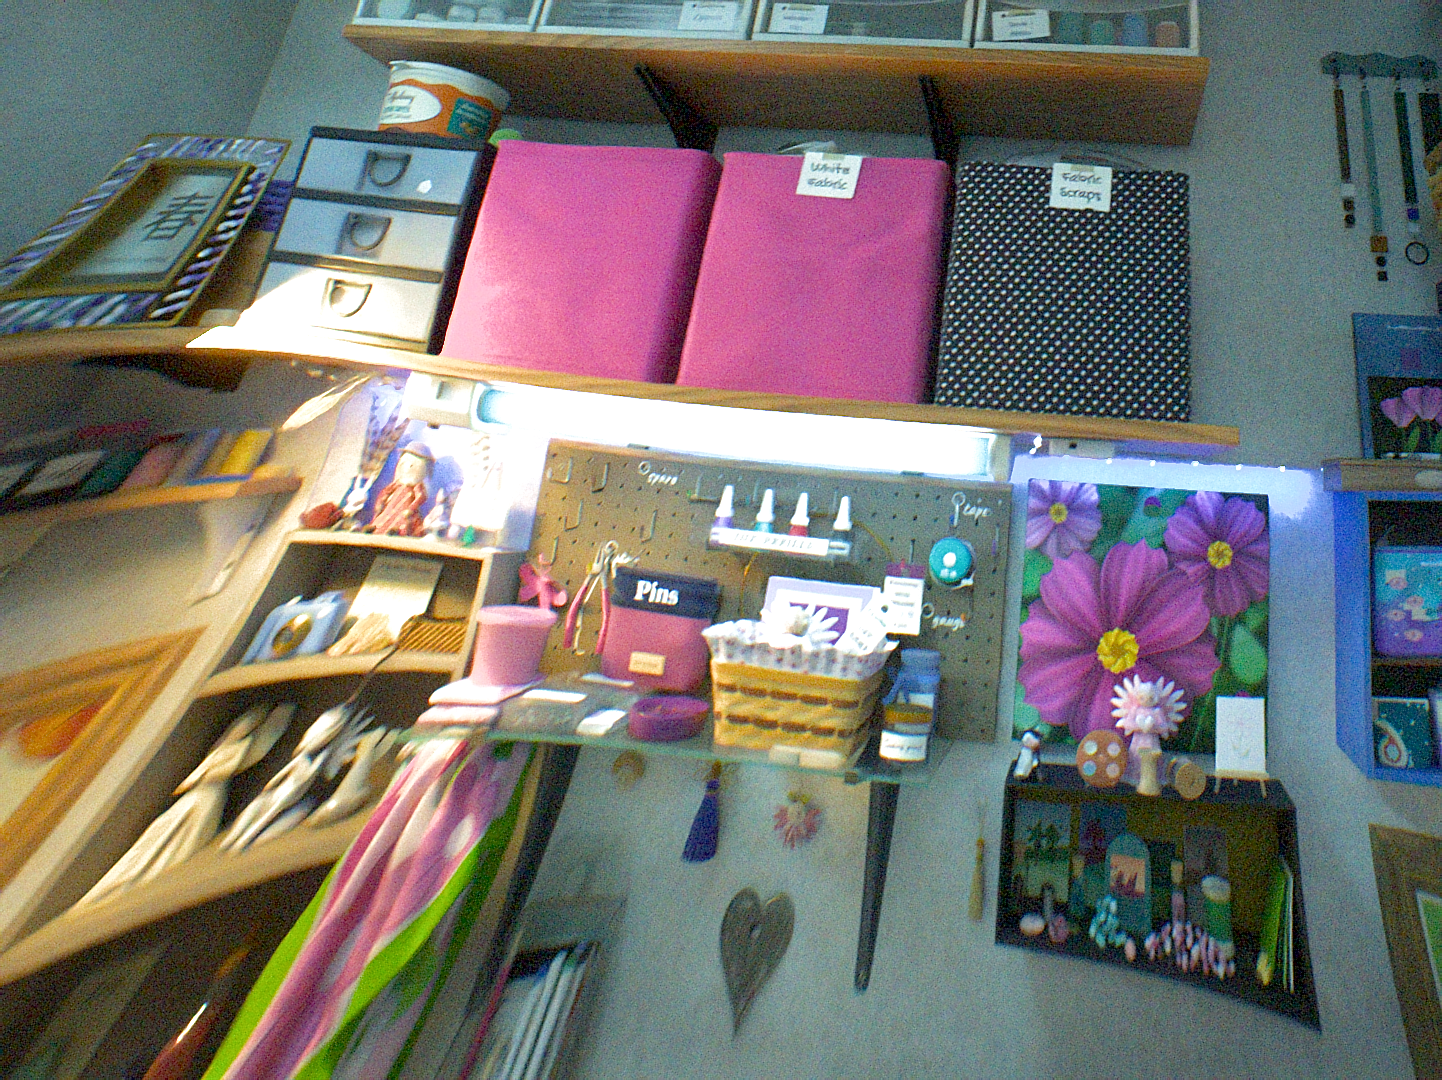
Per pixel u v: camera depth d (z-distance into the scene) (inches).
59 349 41.55
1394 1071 37.40
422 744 41.55
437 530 45.20
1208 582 43.96
